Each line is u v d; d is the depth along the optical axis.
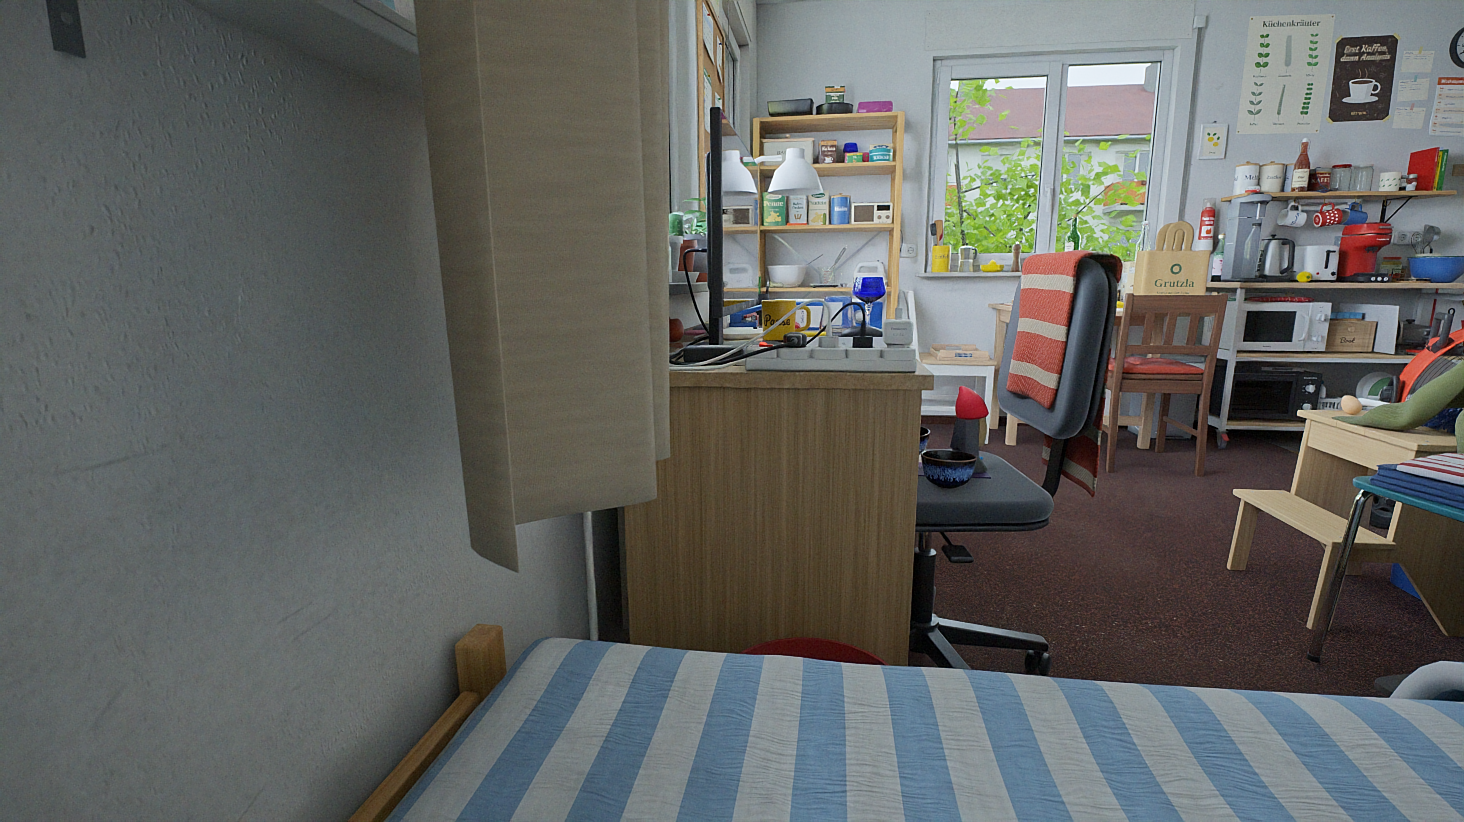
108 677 0.411
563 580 1.151
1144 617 1.714
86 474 0.397
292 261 0.553
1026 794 0.540
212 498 0.484
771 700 0.663
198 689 0.474
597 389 0.499
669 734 0.619
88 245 0.395
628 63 0.467
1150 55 3.531
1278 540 2.198
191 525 0.467
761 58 3.790
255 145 0.513
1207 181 3.554
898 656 1.117
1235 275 3.319
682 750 0.598
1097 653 1.553
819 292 4.003
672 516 1.131
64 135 0.380
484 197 0.366
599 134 0.467
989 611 1.762
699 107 2.191
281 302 0.543
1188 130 3.494
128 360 0.421
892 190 3.774
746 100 3.512
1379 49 3.302
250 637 0.518
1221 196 3.558
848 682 0.688
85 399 0.396
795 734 0.617
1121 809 0.521
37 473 0.371
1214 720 0.614
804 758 0.586
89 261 0.396
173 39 0.443
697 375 1.059
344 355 0.617
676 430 1.099
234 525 0.503
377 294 0.660
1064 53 3.596
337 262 0.605
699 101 2.187
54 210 0.376
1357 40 3.310
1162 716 0.622
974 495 1.232
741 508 1.108
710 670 0.710
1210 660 1.513
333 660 0.609
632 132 0.477
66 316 0.384
